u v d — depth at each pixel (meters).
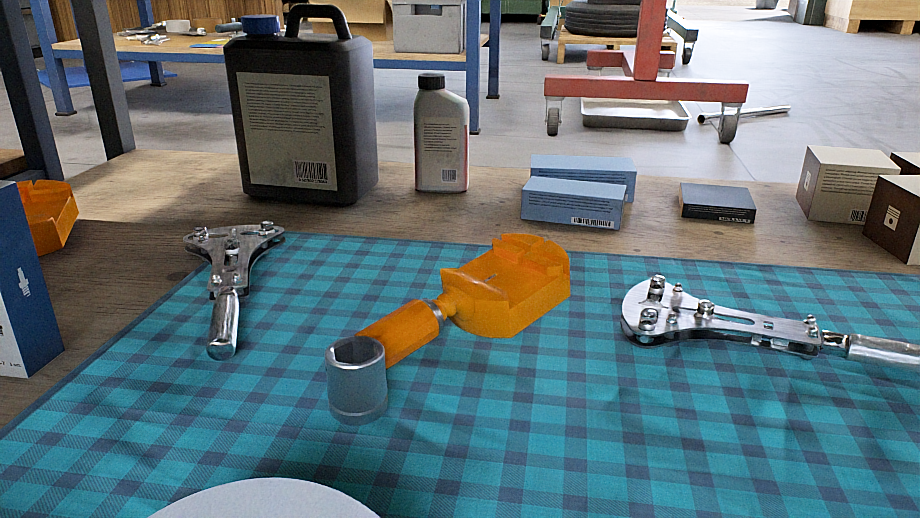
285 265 0.439
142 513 0.245
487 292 0.350
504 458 0.273
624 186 0.957
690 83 2.055
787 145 2.108
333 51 0.900
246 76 0.942
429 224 0.941
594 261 0.447
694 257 0.844
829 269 0.438
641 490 0.257
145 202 1.017
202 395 0.310
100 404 0.304
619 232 0.918
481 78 3.191
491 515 0.245
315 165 0.976
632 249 0.866
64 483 0.259
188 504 0.202
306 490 0.205
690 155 1.998
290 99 0.942
